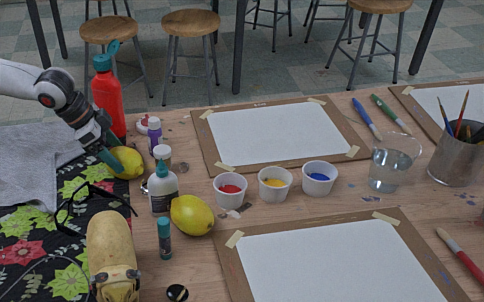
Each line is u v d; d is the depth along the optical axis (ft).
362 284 2.565
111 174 3.444
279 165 3.382
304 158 3.428
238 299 2.534
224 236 2.888
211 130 3.772
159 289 2.637
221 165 3.420
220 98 8.762
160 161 2.817
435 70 9.037
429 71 9.023
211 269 2.723
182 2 12.654
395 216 2.937
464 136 3.180
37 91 2.851
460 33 10.152
